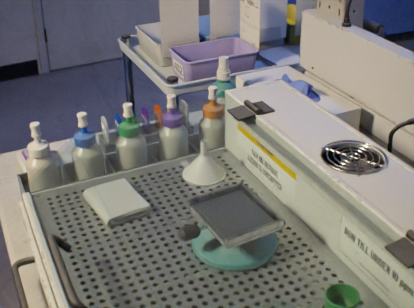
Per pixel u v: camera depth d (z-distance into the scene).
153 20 3.845
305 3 1.455
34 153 0.807
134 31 3.822
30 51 3.571
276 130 0.753
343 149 0.729
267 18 1.429
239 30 1.411
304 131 0.751
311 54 1.160
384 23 3.895
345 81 1.075
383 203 0.604
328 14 1.129
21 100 3.303
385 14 3.864
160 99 3.270
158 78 1.254
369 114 1.049
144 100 3.262
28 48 3.557
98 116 3.091
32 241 0.716
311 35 1.144
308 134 0.744
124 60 1.522
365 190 0.627
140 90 3.388
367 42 0.989
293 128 0.759
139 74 3.612
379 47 0.962
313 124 0.769
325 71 1.128
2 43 3.468
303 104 0.825
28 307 0.634
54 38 3.605
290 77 1.134
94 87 3.444
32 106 3.225
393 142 1.002
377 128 1.036
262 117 0.787
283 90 0.869
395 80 0.944
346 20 1.051
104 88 3.427
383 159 0.692
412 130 0.932
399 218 0.580
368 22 1.520
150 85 3.452
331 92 1.068
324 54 1.118
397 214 0.586
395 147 1.000
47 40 3.591
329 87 1.149
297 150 0.710
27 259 0.706
